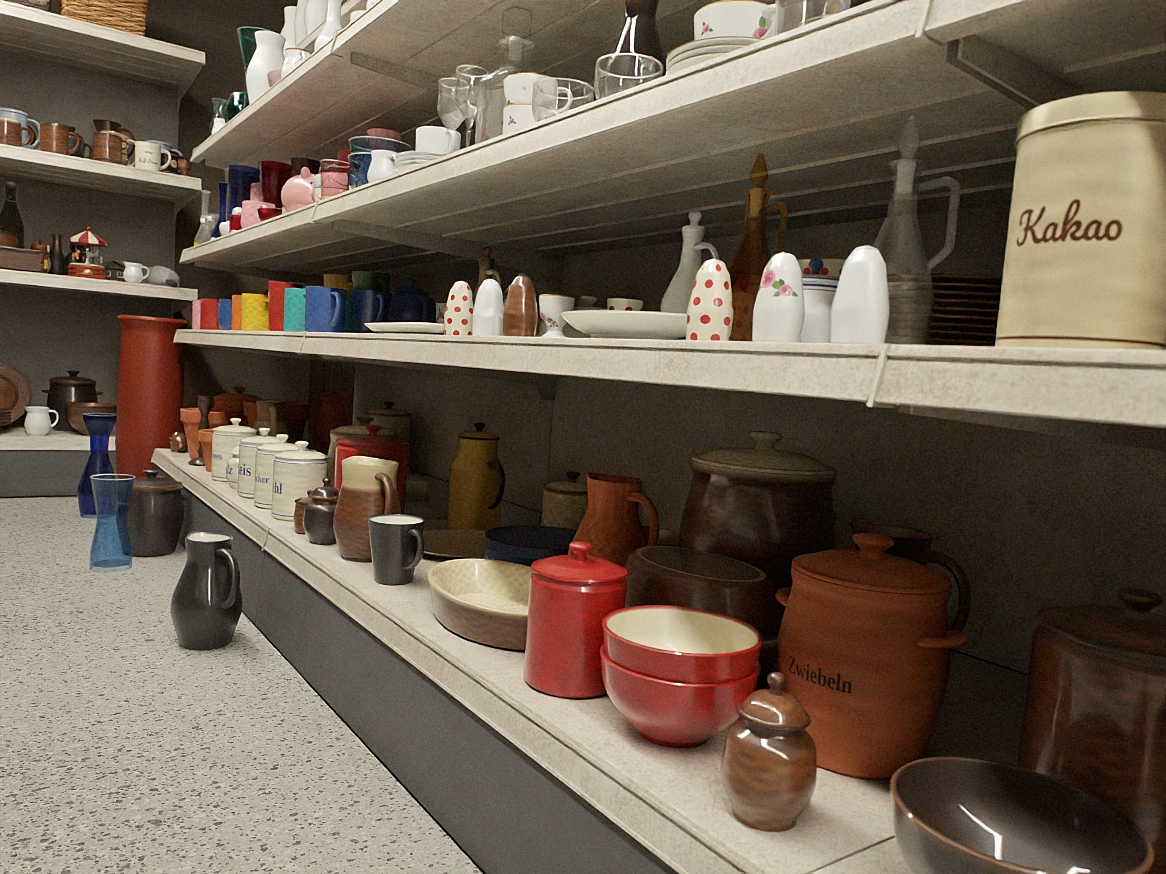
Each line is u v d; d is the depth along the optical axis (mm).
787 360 682
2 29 2837
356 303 1819
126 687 1362
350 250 2214
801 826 695
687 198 1263
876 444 1310
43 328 3212
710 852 671
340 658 1320
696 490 1189
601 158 1061
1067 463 1081
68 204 3213
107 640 1565
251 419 2589
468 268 2404
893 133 871
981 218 1176
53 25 2731
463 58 1669
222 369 3641
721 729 813
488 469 1743
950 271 1213
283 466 1755
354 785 1106
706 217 1402
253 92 2282
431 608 1225
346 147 2466
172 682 1395
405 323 1347
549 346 968
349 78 1841
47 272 3033
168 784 1075
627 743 827
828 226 1387
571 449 1981
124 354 2795
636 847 738
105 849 930
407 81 1755
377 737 1184
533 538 1390
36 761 1109
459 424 2442
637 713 800
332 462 1848
